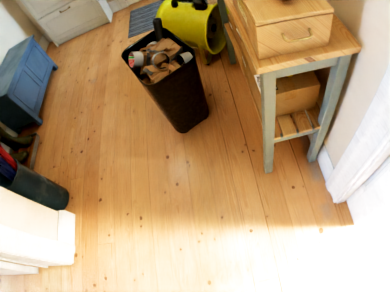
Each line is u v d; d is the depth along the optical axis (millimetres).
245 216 1202
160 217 1310
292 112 1000
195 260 1159
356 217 994
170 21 1560
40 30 2551
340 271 958
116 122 1715
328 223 1076
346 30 598
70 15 2273
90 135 1726
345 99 793
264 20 515
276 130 988
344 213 1074
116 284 1186
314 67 660
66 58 2367
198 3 1418
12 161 1112
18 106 1707
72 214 1422
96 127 1747
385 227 980
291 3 525
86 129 1767
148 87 1102
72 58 2326
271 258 1075
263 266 1068
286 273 1025
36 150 1809
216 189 1307
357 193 951
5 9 1974
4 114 1744
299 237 1085
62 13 2228
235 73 1651
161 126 1594
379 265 911
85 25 2421
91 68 2128
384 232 971
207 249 1171
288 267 1035
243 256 1113
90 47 2323
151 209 1344
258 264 1078
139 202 1382
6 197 981
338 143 951
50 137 1845
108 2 2463
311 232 1080
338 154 976
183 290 1101
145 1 2502
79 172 1595
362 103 682
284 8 521
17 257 990
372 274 903
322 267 991
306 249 1051
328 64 653
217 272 1107
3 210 942
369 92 624
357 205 967
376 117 590
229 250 1143
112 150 1607
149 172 1457
